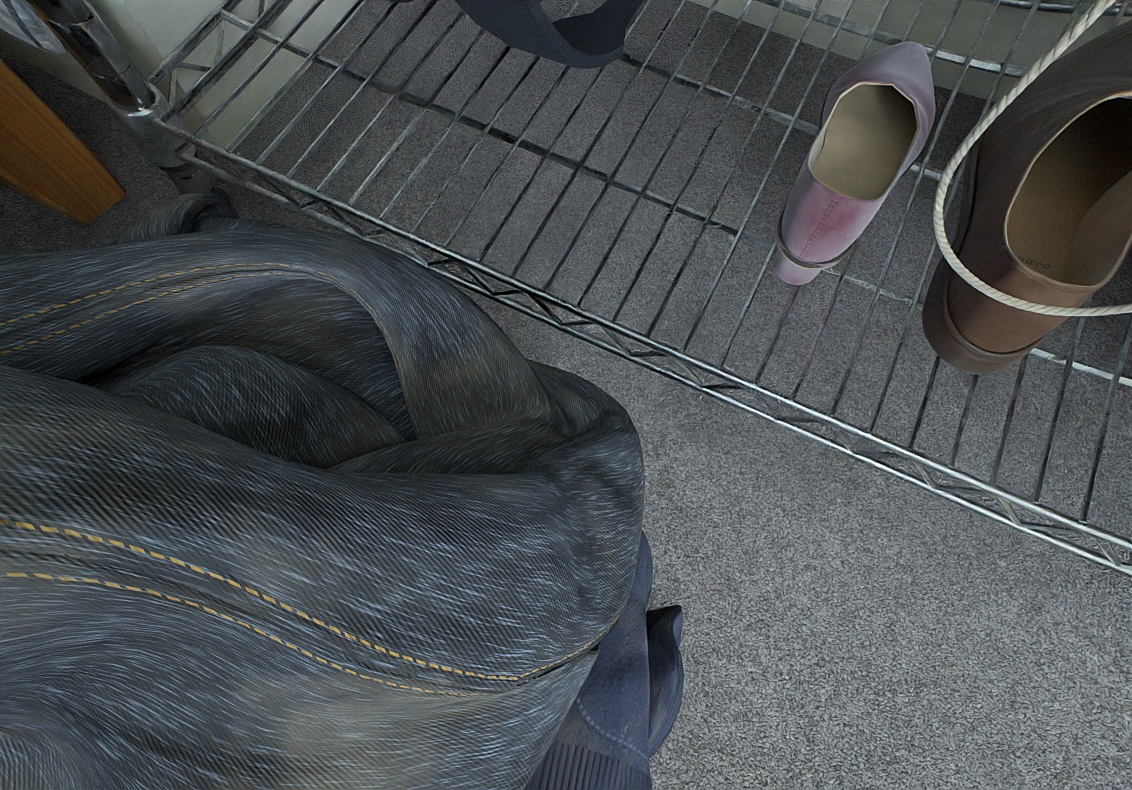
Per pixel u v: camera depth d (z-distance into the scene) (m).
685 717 0.420
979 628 0.449
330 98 0.603
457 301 0.269
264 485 0.160
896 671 0.436
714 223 0.442
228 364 0.223
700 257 0.555
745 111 0.618
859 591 0.455
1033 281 0.337
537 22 0.374
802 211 0.364
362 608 0.156
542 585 0.187
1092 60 0.445
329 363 0.266
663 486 0.477
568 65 0.438
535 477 0.206
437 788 0.196
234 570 0.146
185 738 0.158
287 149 0.580
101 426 0.159
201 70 0.495
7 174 0.482
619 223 0.565
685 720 0.420
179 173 0.496
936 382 0.518
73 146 0.506
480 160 0.584
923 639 0.445
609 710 0.279
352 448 0.252
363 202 0.562
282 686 0.162
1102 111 0.464
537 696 0.211
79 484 0.147
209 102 0.536
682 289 0.542
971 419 0.507
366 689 0.163
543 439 0.265
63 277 0.214
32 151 0.488
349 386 0.271
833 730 0.421
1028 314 0.349
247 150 0.577
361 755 0.181
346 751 0.178
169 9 0.486
